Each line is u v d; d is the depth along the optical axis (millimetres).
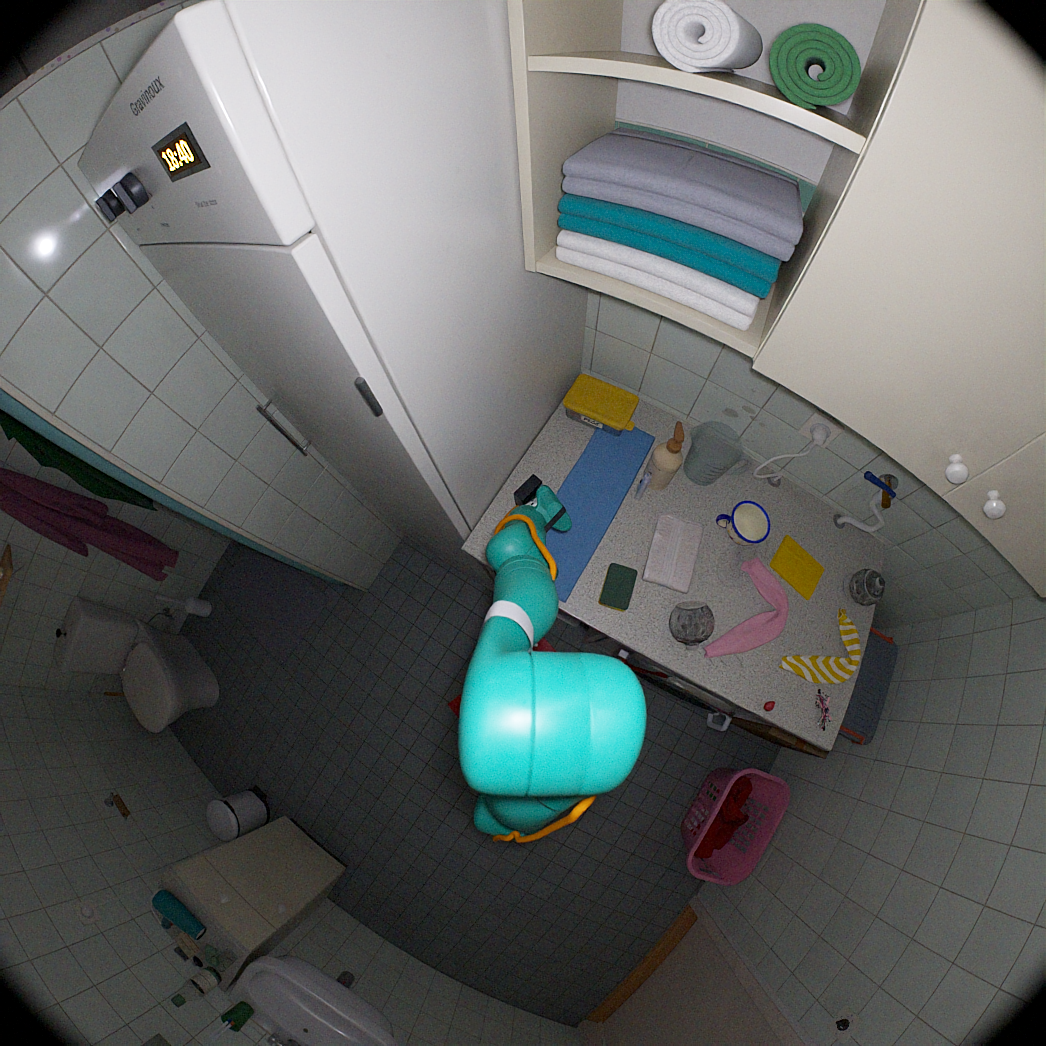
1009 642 513
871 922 420
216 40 60
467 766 175
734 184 295
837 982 343
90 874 436
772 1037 344
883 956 304
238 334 469
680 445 761
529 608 328
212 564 1828
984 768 416
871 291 239
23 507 633
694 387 861
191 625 1735
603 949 1096
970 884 250
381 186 238
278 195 174
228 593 1787
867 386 323
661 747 1459
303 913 905
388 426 461
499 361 606
